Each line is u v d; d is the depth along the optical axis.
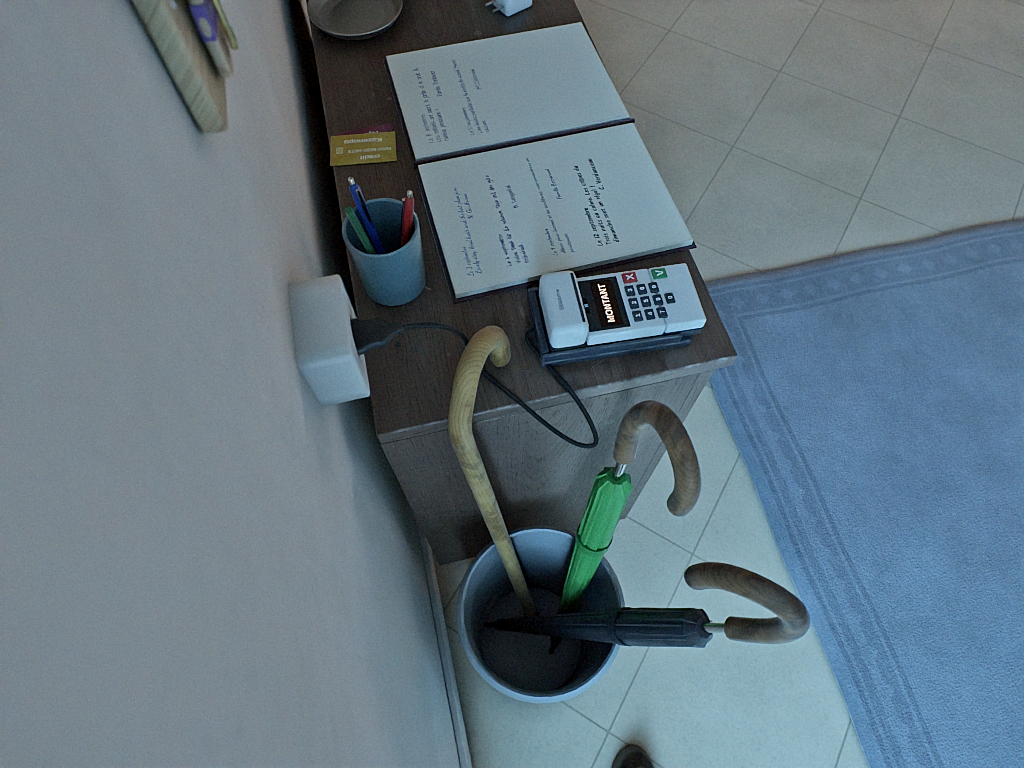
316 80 1.246
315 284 0.547
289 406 0.459
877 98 2.075
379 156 0.843
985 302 1.712
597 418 0.777
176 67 0.343
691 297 0.700
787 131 2.003
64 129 0.222
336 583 0.485
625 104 2.048
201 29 0.355
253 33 0.647
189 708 0.222
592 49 0.930
